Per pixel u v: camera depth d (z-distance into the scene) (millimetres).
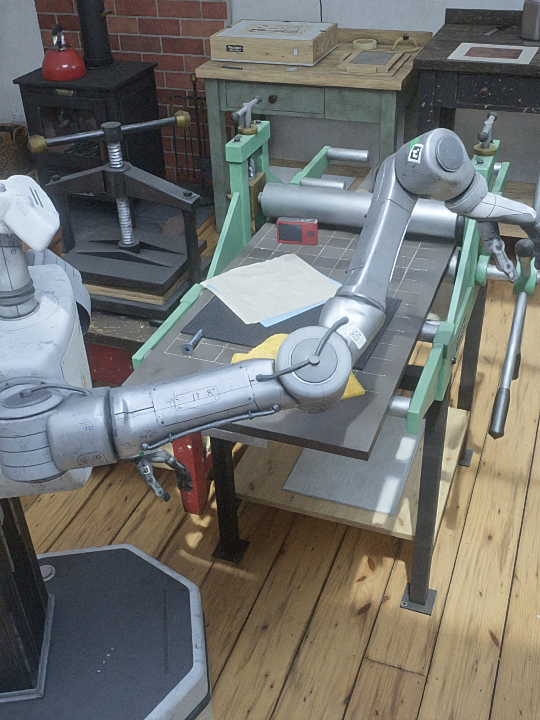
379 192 1162
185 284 2118
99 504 2372
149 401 1056
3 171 4391
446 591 2059
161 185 1971
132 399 1056
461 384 2313
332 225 1892
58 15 4160
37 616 1629
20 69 4491
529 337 3024
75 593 1774
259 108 3477
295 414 1301
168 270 2037
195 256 2046
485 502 2317
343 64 3315
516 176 3820
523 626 1963
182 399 1057
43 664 1619
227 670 1893
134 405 1053
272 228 1891
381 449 2213
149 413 1051
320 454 2203
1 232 1124
